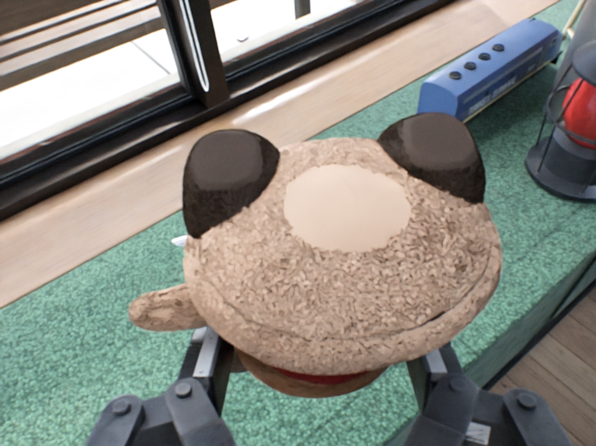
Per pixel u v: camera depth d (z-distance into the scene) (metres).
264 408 0.454
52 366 0.504
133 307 0.161
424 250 0.113
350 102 0.791
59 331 0.533
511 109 0.740
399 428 0.432
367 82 0.828
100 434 0.129
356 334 0.109
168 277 0.572
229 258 0.116
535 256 0.547
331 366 0.115
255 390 0.467
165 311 0.157
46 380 0.494
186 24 0.628
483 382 0.831
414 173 0.124
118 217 0.651
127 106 0.889
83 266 0.596
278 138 0.741
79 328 0.534
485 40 0.892
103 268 0.591
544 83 0.780
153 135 0.744
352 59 0.886
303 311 0.109
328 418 0.443
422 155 0.124
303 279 0.110
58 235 0.637
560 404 0.972
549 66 0.813
